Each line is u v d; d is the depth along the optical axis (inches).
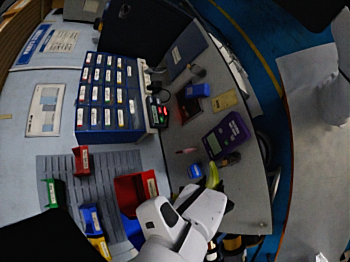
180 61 24.12
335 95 4.52
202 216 7.16
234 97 16.15
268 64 35.53
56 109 18.27
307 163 11.31
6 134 8.64
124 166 24.79
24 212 8.07
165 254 4.16
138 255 4.36
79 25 26.15
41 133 15.06
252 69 41.47
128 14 17.25
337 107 4.67
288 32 24.97
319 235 6.23
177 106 26.12
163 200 6.05
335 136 7.18
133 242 17.27
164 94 30.12
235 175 16.24
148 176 17.35
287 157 32.12
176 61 25.13
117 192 21.63
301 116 12.25
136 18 18.68
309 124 11.16
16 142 10.50
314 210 8.76
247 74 42.68
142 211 6.26
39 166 13.42
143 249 4.71
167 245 4.61
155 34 23.78
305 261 5.93
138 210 6.58
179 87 25.62
